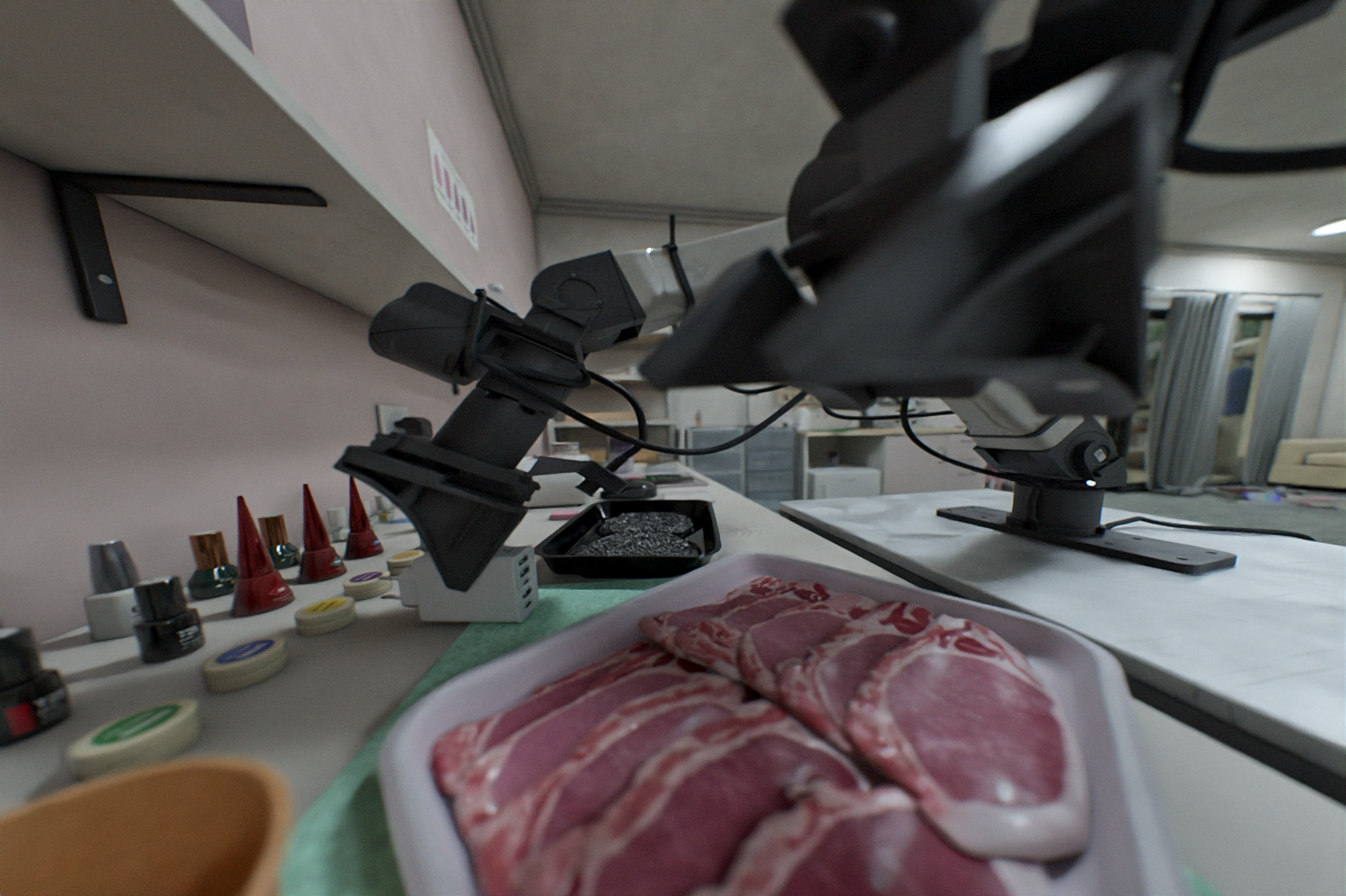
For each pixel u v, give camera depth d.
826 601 0.237
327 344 0.504
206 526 0.340
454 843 0.105
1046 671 0.179
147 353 0.305
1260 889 0.099
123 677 0.199
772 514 0.521
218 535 0.299
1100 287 0.084
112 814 0.089
